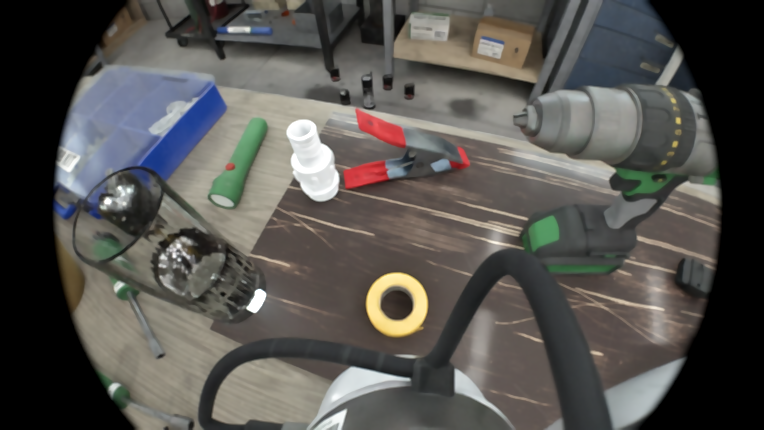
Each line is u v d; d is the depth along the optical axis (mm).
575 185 382
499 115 1610
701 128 137
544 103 158
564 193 376
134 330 298
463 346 284
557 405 251
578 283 312
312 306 309
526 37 1427
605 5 1072
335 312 306
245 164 393
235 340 292
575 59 1328
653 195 209
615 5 1052
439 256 335
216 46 1925
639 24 1067
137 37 2430
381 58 1933
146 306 313
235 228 366
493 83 1765
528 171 396
